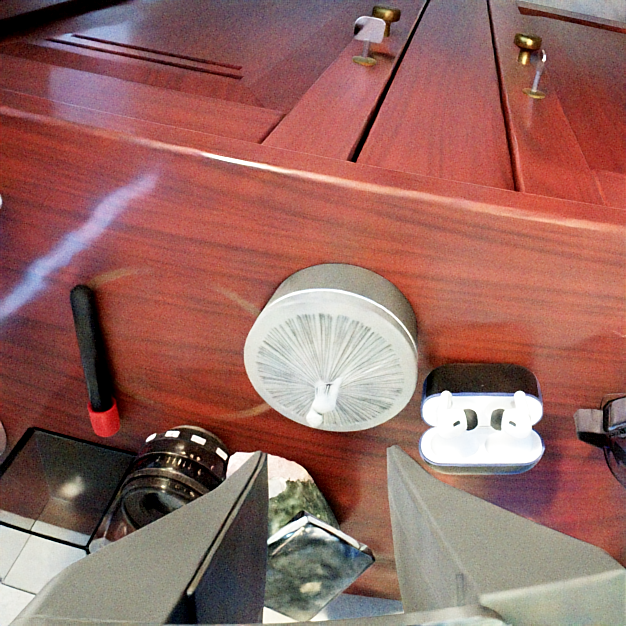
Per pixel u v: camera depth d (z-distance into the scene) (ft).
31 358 1.051
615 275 1.045
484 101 1.615
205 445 1.040
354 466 1.151
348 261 1.012
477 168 1.190
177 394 1.083
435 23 2.480
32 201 0.955
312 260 1.008
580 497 1.207
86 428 1.106
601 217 1.042
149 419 1.100
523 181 1.171
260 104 1.320
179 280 1.010
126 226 0.976
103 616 0.178
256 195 0.970
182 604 0.203
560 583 0.228
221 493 0.327
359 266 1.016
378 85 1.542
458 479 1.173
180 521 0.279
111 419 1.047
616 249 1.030
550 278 1.040
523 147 1.343
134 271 1.001
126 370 1.063
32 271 0.994
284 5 2.264
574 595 0.226
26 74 1.106
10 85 1.040
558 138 1.449
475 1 3.293
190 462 0.992
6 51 1.253
